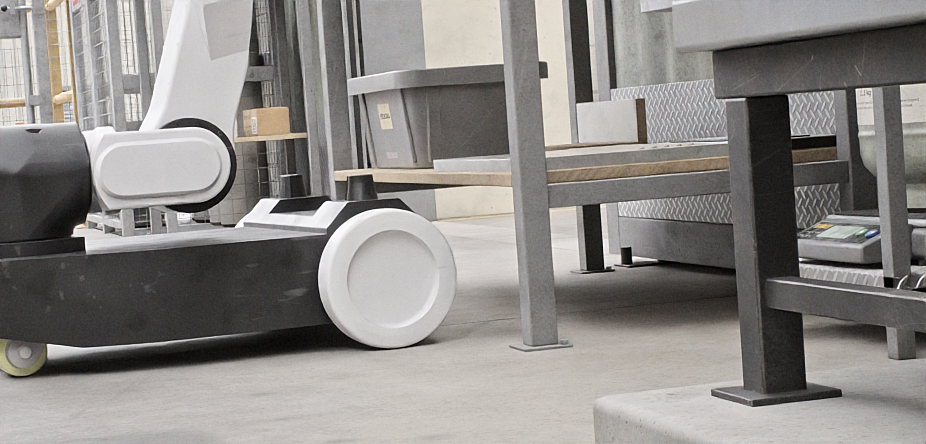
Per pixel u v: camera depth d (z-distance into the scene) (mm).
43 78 7762
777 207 1584
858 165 2814
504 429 2016
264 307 2802
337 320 2787
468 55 6544
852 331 2632
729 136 1607
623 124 3588
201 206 2927
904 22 1275
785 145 1584
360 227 2786
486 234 5450
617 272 3860
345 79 3746
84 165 2855
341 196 3750
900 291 1404
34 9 7717
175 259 2753
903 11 1265
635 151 2792
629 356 2537
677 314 3005
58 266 2738
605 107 3677
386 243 2813
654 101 3819
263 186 6894
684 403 1607
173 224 6257
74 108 7859
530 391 2281
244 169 6798
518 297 3479
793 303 1537
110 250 2810
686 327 2821
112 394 2530
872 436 1390
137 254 2741
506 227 5726
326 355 2796
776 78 1515
